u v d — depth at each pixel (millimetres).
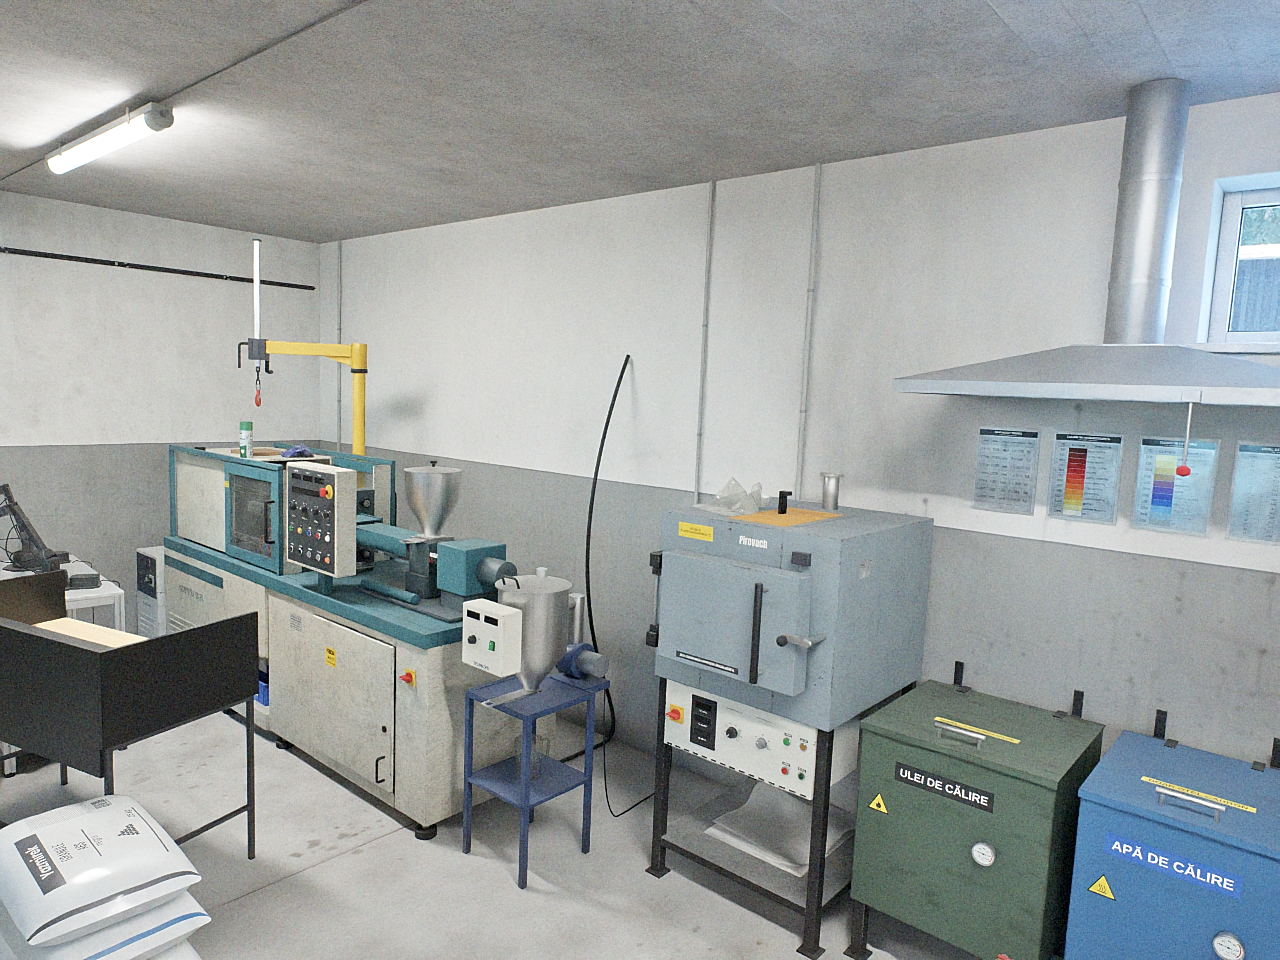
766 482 3680
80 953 2079
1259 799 2252
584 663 3302
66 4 2203
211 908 2875
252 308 5718
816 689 2666
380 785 3491
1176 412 2667
